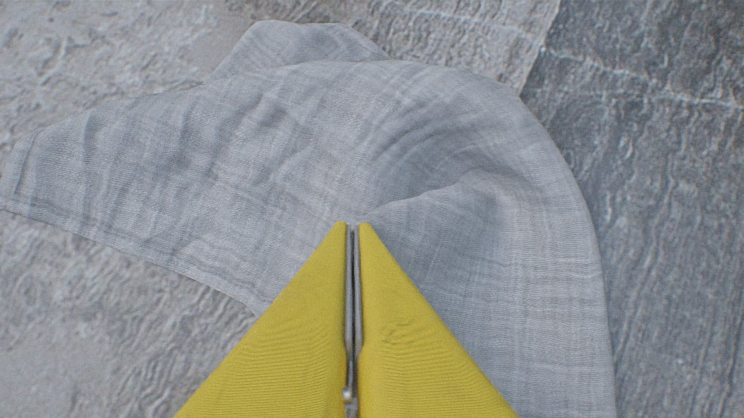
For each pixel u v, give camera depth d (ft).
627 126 0.830
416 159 0.717
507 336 0.729
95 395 0.671
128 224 0.713
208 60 0.784
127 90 0.761
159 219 0.716
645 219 0.799
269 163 0.711
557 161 0.693
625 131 0.828
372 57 0.743
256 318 0.711
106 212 0.712
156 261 0.708
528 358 0.720
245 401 0.319
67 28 0.772
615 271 0.776
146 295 0.703
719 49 0.879
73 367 0.675
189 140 0.707
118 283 0.703
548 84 0.832
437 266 0.662
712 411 0.746
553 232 0.714
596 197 0.799
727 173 0.830
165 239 0.713
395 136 0.677
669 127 0.837
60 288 0.694
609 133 0.824
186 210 0.719
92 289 0.698
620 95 0.841
